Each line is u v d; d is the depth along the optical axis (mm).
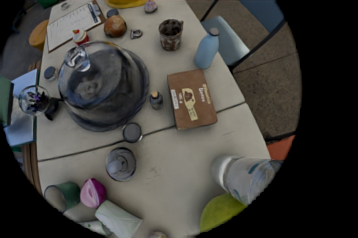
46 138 439
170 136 394
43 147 427
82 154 405
